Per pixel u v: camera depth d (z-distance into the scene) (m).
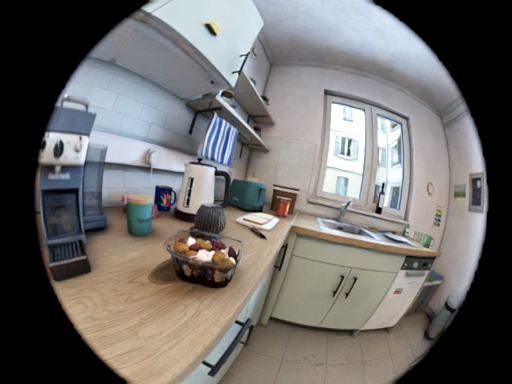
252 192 0.884
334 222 1.105
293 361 0.490
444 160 0.643
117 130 0.306
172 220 0.445
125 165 0.393
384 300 0.580
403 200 1.038
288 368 0.428
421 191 0.879
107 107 0.214
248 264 0.298
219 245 0.247
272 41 0.943
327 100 1.272
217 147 0.698
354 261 0.678
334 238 0.694
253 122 1.418
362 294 0.645
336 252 0.716
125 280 0.123
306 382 0.279
